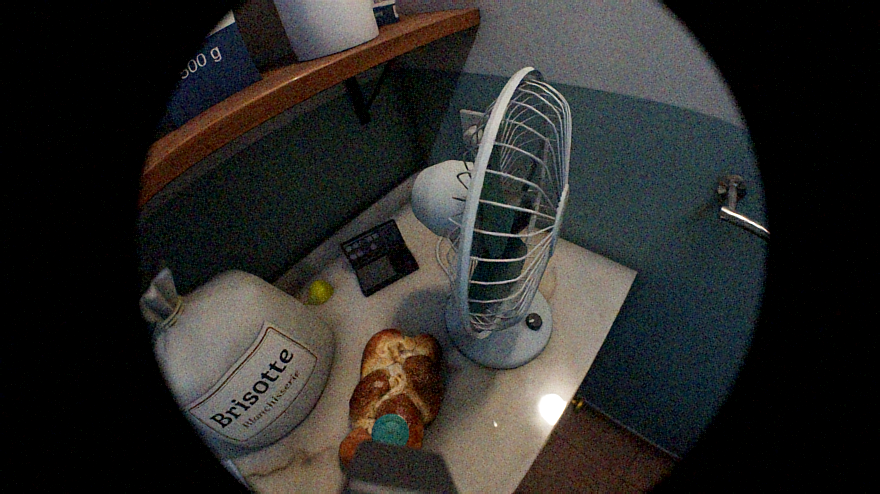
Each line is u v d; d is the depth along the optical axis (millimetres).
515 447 347
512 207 170
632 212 427
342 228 620
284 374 346
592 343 422
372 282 556
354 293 565
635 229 442
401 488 62
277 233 523
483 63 435
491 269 289
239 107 221
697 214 353
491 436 361
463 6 388
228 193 428
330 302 560
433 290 539
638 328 584
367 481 62
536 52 368
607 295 471
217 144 220
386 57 307
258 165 448
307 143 498
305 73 252
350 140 563
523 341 416
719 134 275
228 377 287
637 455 928
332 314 539
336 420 404
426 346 422
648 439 894
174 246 388
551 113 415
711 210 335
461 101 519
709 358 483
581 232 529
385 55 305
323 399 429
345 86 507
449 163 284
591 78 343
